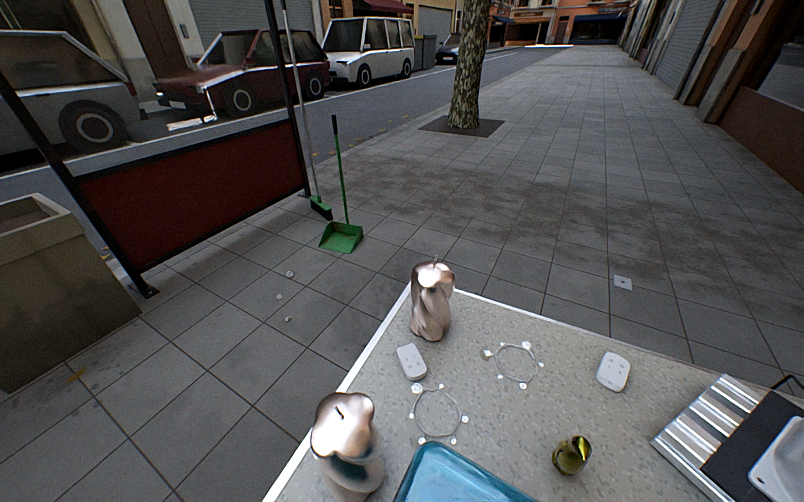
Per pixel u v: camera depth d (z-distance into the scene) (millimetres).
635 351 471
